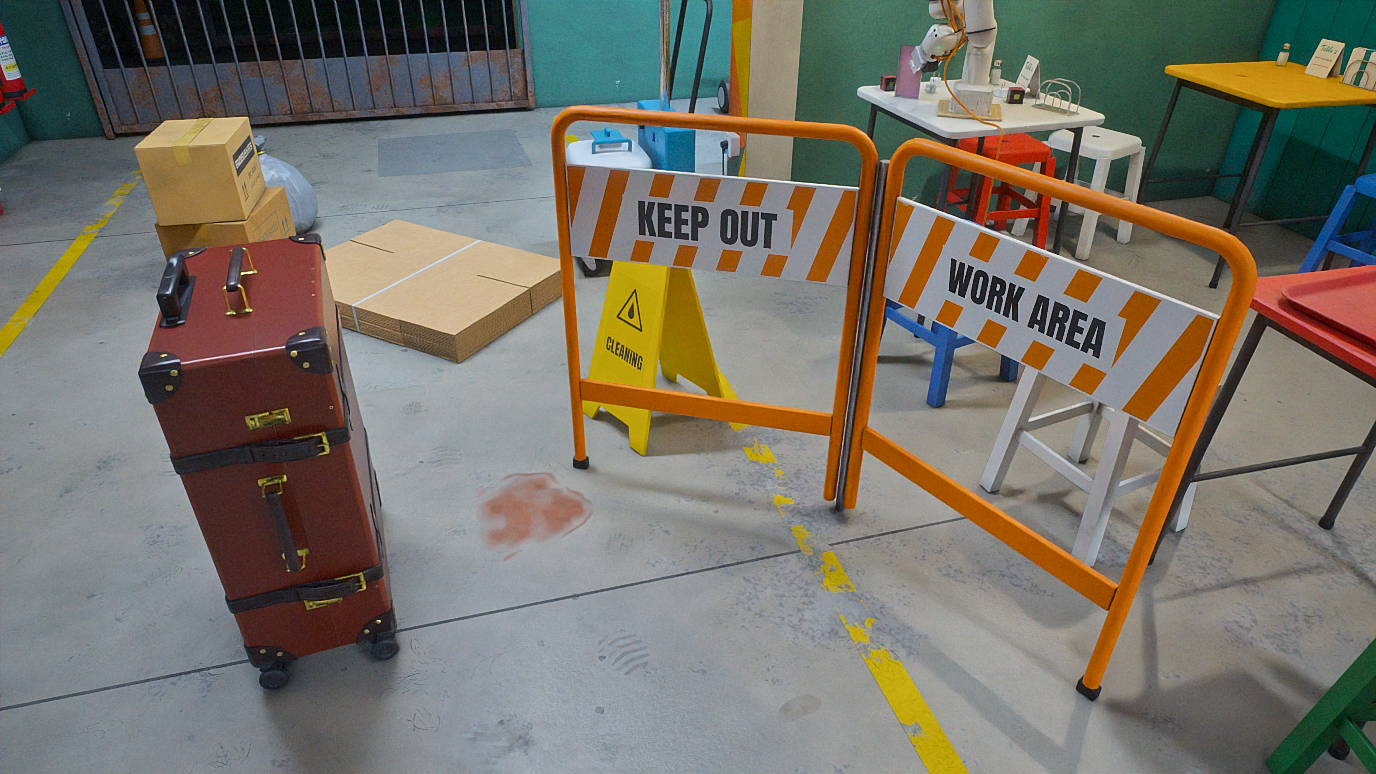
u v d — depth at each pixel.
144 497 2.195
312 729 1.621
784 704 1.680
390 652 1.760
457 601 1.903
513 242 3.646
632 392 2.147
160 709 1.655
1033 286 1.514
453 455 2.361
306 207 3.637
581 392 2.186
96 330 2.953
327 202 4.041
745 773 1.553
